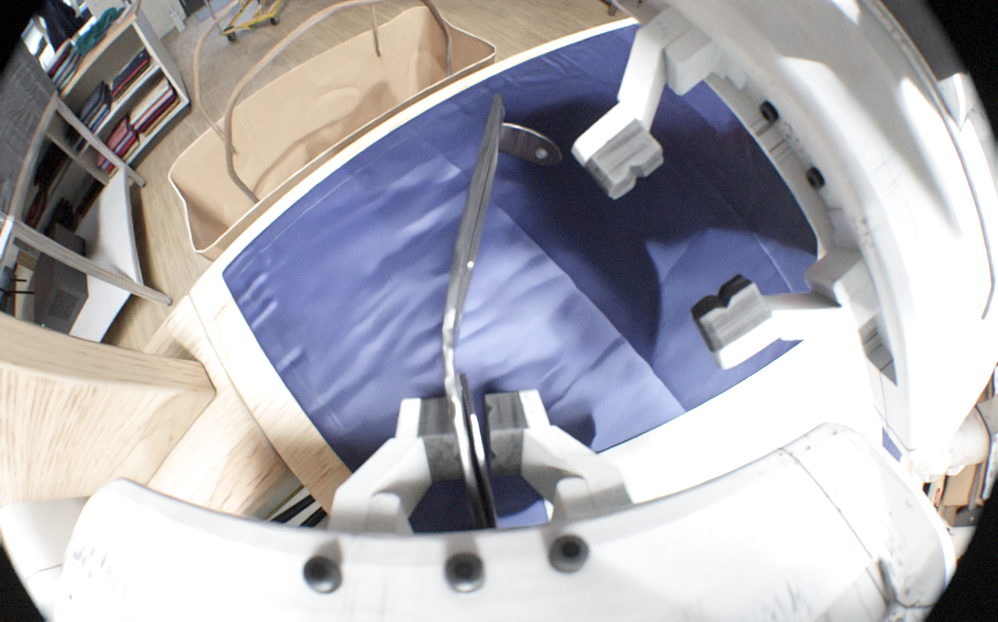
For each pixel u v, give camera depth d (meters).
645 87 0.059
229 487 0.119
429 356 0.143
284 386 0.135
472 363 0.144
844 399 0.157
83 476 0.053
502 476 0.134
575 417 0.142
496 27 1.478
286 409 0.133
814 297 0.057
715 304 0.067
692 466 0.139
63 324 0.611
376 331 0.144
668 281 0.162
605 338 0.152
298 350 0.139
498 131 0.111
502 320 0.150
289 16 1.462
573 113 0.184
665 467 0.138
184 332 0.134
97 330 0.706
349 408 0.135
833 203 0.050
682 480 0.137
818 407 0.152
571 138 0.178
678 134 0.191
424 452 0.076
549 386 0.145
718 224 0.175
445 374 0.077
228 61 1.335
